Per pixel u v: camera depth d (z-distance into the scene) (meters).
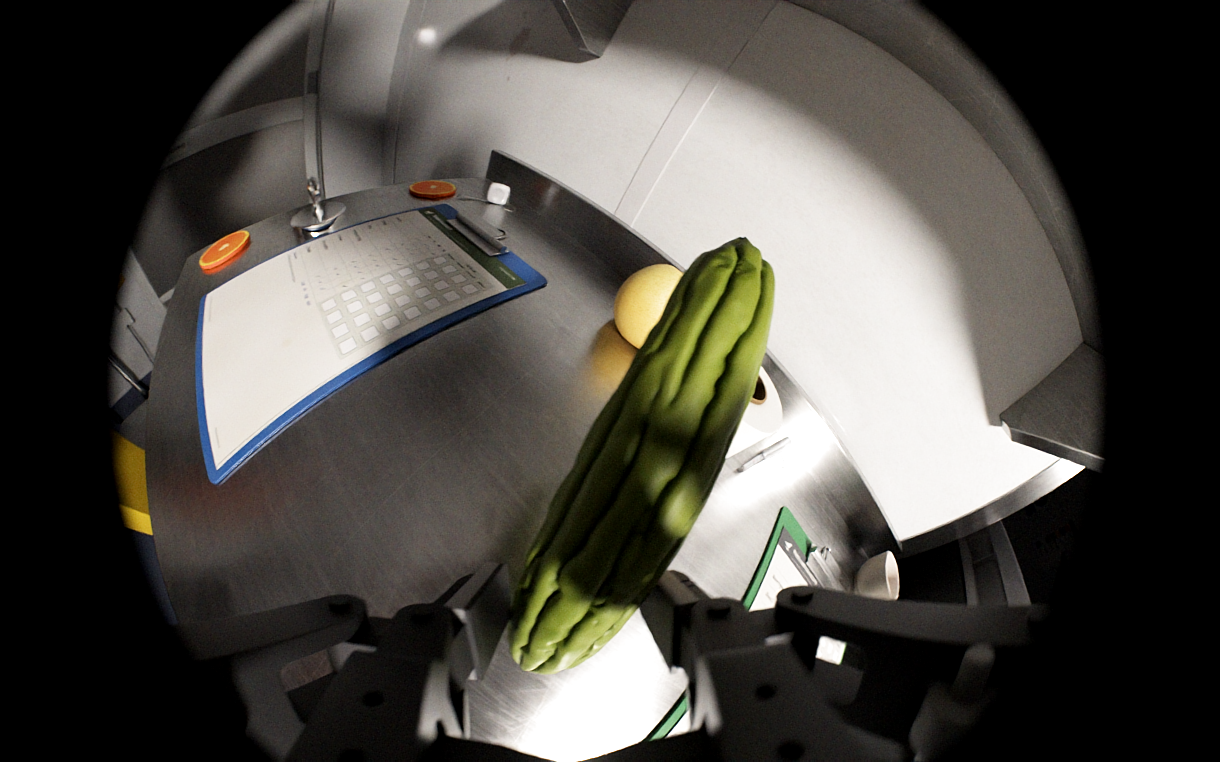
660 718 0.087
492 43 0.219
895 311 0.172
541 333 0.221
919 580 0.213
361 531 0.092
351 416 0.118
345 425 0.113
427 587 0.094
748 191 0.215
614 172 0.289
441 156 0.470
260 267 0.106
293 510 0.074
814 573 0.192
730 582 0.163
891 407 0.209
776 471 0.258
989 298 0.083
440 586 0.098
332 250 0.158
